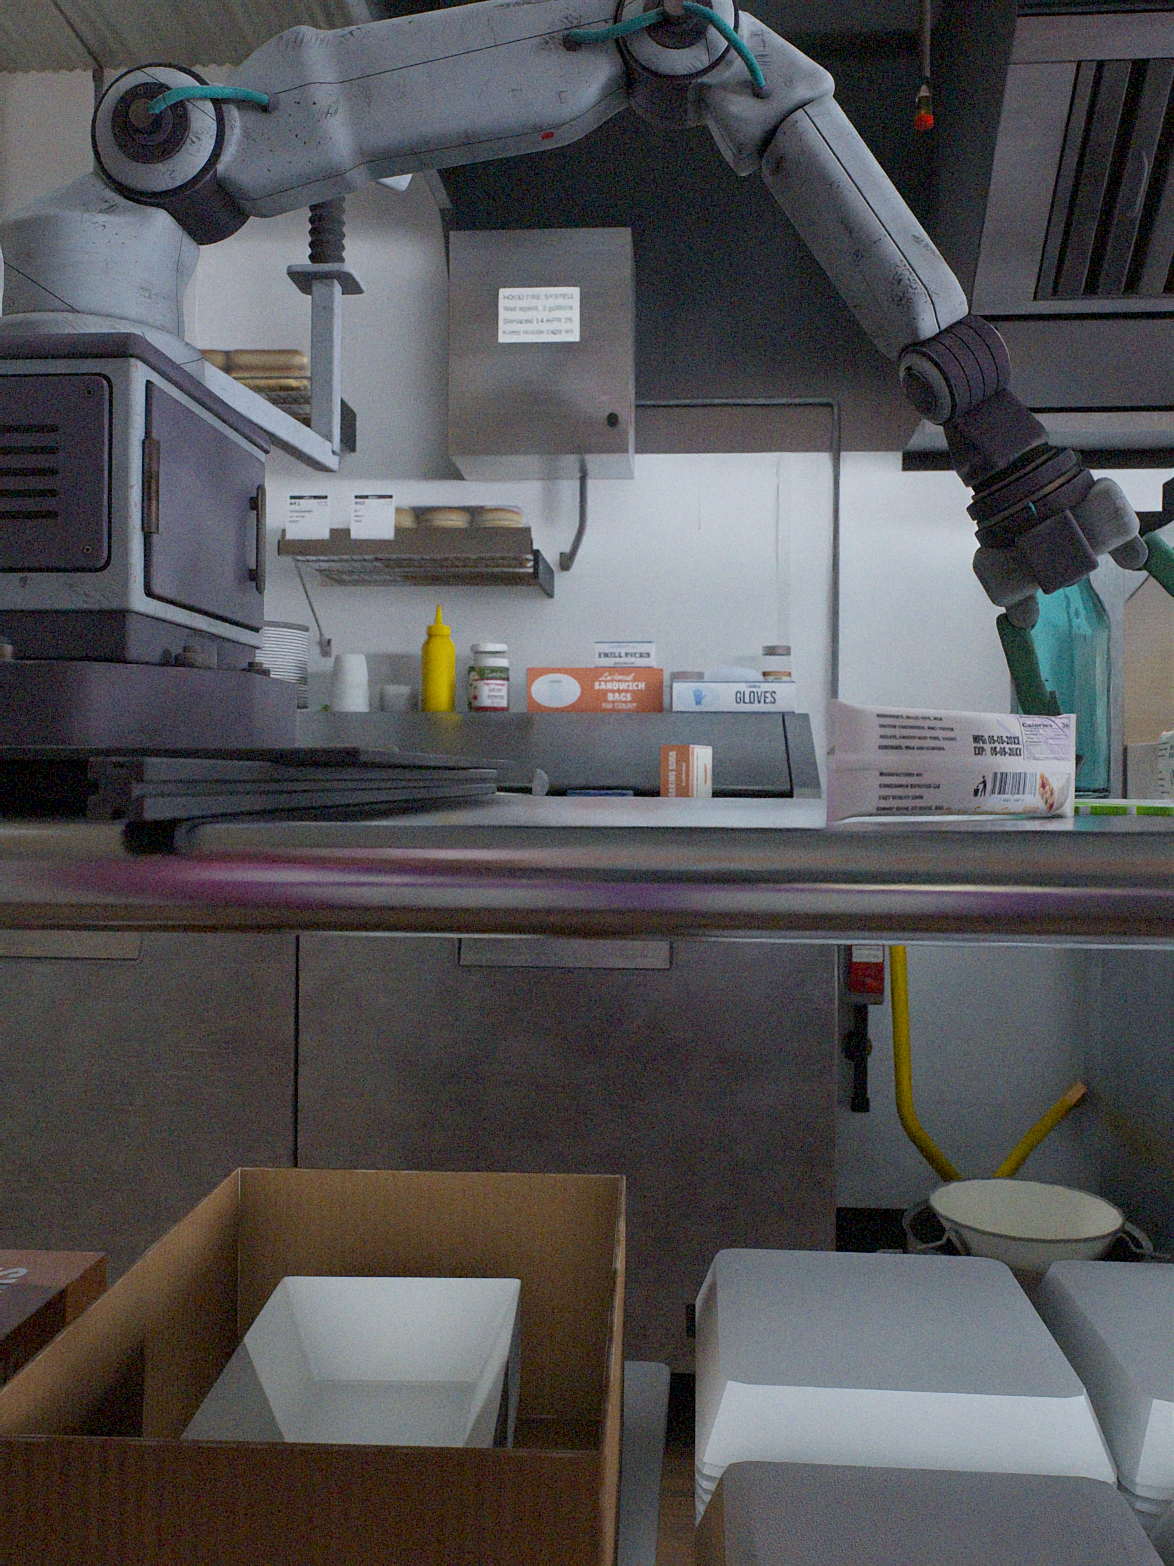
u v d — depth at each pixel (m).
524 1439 0.835
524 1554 0.507
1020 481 0.693
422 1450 0.510
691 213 2.542
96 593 0.648
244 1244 0.872
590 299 2.356
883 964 2.363
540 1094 1.761
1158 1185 1.910
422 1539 0.509
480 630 2.576
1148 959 1.960
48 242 0.701
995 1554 0.596
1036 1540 0.608
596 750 2.147
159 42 2.546
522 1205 0.865
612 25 0.706
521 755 2.139
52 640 0.654
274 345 2.609
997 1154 2.499
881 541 2.517
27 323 0.689
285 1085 1.788
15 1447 0.516
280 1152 1.788
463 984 1.769
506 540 2.303
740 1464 0.674
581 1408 0.863
